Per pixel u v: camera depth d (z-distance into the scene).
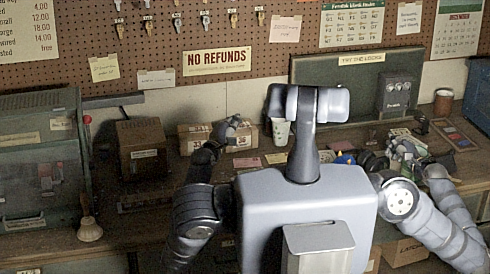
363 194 1.218
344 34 2.311
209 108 2.350
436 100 2.471
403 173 2.063
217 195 1.283
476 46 2.498
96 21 2.047
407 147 1.778
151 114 2.299
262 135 2.353
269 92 1.203
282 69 2.323
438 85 2.576
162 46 2.155
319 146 2.280
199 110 2.343
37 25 1.996
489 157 2.205
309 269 1.141
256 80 2.341
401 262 2.398
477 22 2.439
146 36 2.121
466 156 2.212
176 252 1.427
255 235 1.217
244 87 2.343
